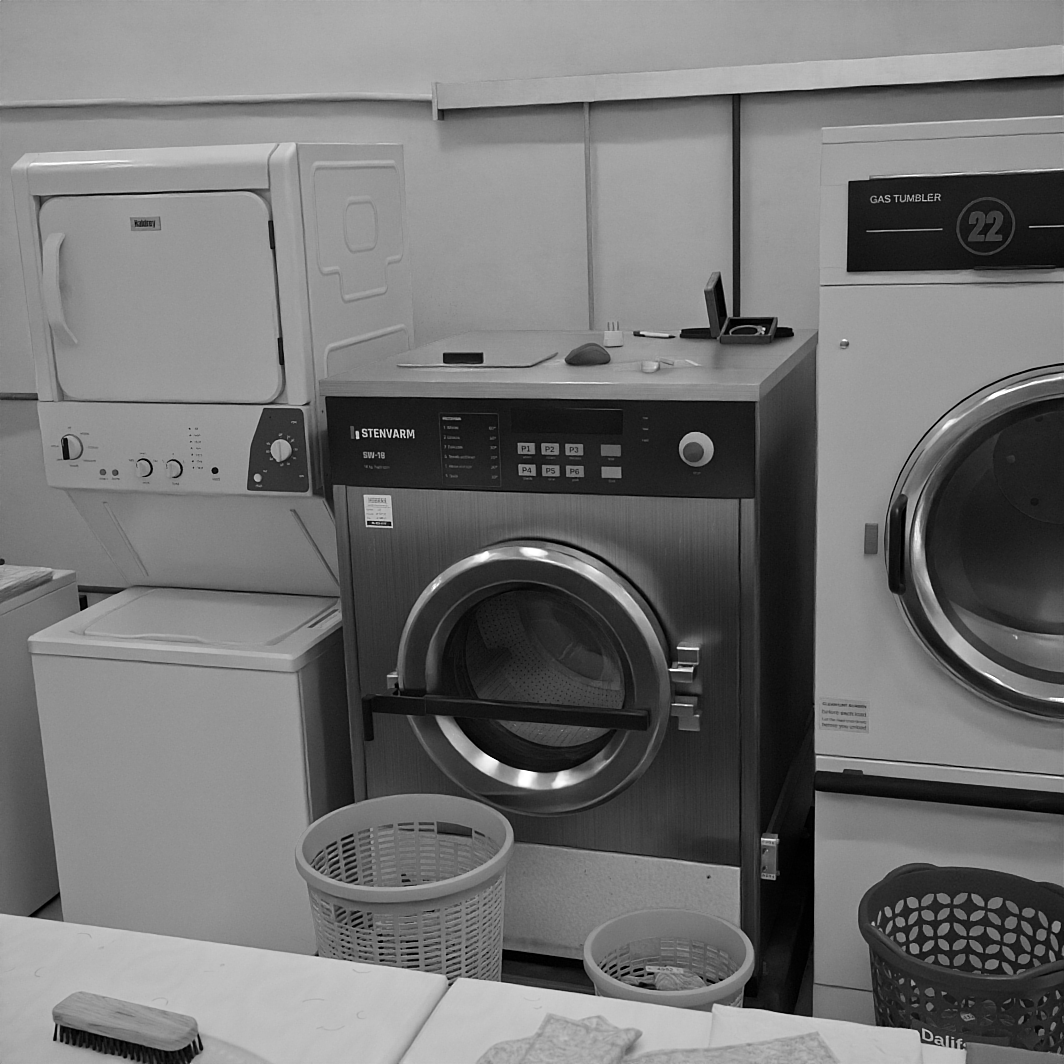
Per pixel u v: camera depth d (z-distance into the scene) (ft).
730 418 9.153
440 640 9.912
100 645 11.067
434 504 9.946
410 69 13.958
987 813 9.653
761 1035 5.655
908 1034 5.607
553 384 9.443
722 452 9.221
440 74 13.880
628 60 13.314
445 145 14.032
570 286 13.987
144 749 11.191
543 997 5.988
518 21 13.535
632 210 13.630
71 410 11.180
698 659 9.507
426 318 14.517
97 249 10.781
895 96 12.696
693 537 9.437
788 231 13.243
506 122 13.796
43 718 11.415
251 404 10.750
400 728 10.453
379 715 10.481
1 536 16.747
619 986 8.649
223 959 6.378
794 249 13.265
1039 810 9.324
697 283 13.608
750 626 9.467
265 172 10.232
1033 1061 5.435
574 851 10.252
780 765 10.774
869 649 9.630
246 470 10.839
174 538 11.814
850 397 9.273
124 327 10.870
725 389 9.106
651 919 9.500
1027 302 8.817
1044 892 9.069
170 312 10.722
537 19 13.477
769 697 10.117
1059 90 12.297
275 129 14.526
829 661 9.733
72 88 15.102
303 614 11.523
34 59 15.155
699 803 9.877
